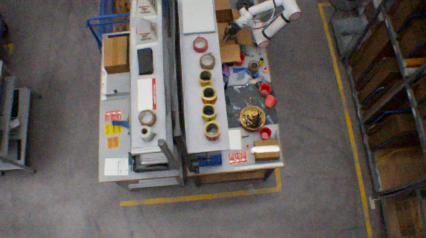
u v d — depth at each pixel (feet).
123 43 10.317
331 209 12.110
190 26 8.613
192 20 8.671
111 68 10.206
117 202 12.246
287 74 13.808
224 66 10.808
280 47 14.206
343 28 14.058
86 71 13.931
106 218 12.063
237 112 10.326
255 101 10.434
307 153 12.774
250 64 10.717
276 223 11.983
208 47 8.532
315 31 14.460
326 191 12.318
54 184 12.450
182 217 12.075
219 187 12.405
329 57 14.055
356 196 12.242
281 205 12.181
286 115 13.254
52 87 13.721
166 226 11.977
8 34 14.617
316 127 13.093
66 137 13.033
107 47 10.282
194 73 8.306
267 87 10.391
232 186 12.413
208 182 11.907
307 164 12.643
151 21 8.372
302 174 12.527
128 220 12.043
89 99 13.530
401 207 11.060
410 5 8.770
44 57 14.183
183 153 7.680
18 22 14.815
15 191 12.358
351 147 12.831
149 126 7.704
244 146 9.998
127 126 10.034
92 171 12.608
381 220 11.947
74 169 12.632
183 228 11.954
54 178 12.523
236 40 10.616
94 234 11.880
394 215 11.361
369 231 11.830
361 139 12.927
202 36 8.635
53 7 15.030
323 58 14.040
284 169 12.593
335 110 13.308
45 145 12.934
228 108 10.368
